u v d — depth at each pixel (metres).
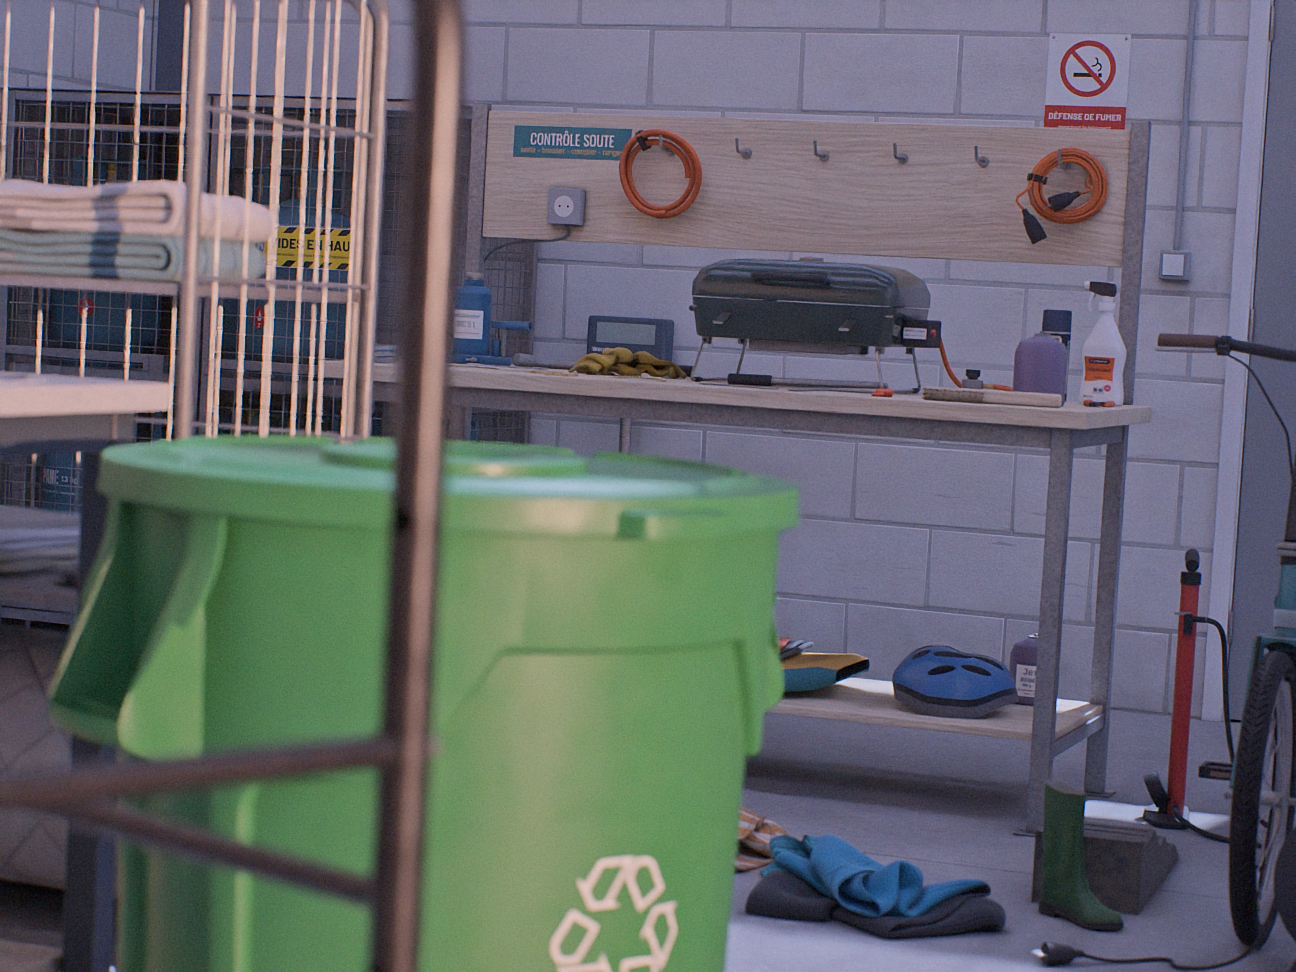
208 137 7.477
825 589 7.738
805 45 7.693
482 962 2.504
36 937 3.539
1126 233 6.064
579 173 6.522
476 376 5.921
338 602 2.458
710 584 2.573
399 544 1.434
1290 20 7.222
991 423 5.528
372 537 2.447
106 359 7.619
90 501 3.310
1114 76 7.385
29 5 7.806
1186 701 5.816
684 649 2.578
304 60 8.246
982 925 4.648
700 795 2.627
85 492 3.312
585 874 2.532
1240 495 7.338
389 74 8.149
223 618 2.507
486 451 2.843
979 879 5.114
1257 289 7.281
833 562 7.726
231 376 7.586
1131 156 6.053
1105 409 5.673
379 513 2.427
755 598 2.654
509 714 2.485
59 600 3.518
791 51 7.708
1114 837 4.890
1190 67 7.296
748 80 7.756
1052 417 5.481
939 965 4.420
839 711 5.770
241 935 2.525
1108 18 7.389
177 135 8.365
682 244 6.438
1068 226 6.115
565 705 2.502
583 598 2.481
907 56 7.589
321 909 2.502
